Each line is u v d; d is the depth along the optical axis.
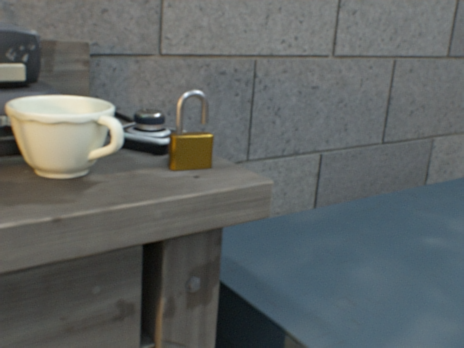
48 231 0.430
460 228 1.083
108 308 0.524
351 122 1.385
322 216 1.092
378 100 1.423
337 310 0.755
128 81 1.003
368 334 0.704
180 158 0.560
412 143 1.556
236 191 0.531
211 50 1.089
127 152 0.616
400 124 1.503
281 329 0.708
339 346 0.675
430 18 1.455
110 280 0.517
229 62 1.121
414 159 1.583
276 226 1.025
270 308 0.748
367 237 1.007
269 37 1.163
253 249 0.923
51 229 0.431
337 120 1.354
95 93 0.973
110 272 0.515
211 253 0.573
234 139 1.182
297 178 1.327
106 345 0.534
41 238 0.428
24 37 0.578
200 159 0.570
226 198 0.526
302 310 0.749
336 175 1.405
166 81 1.049
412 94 1.498
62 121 0.476
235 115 1.166
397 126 1.498
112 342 0.538
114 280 0.520
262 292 0.787
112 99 0.995
